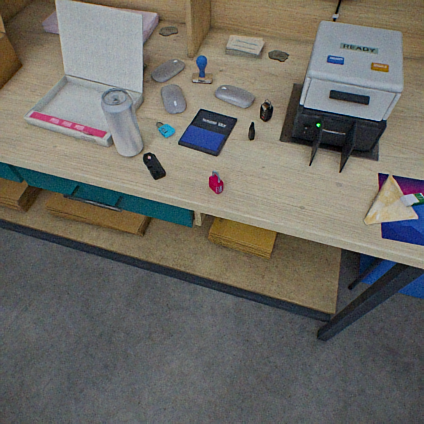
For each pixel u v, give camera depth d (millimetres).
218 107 895
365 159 788
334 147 804
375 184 747
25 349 1409
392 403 1286
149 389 1322
